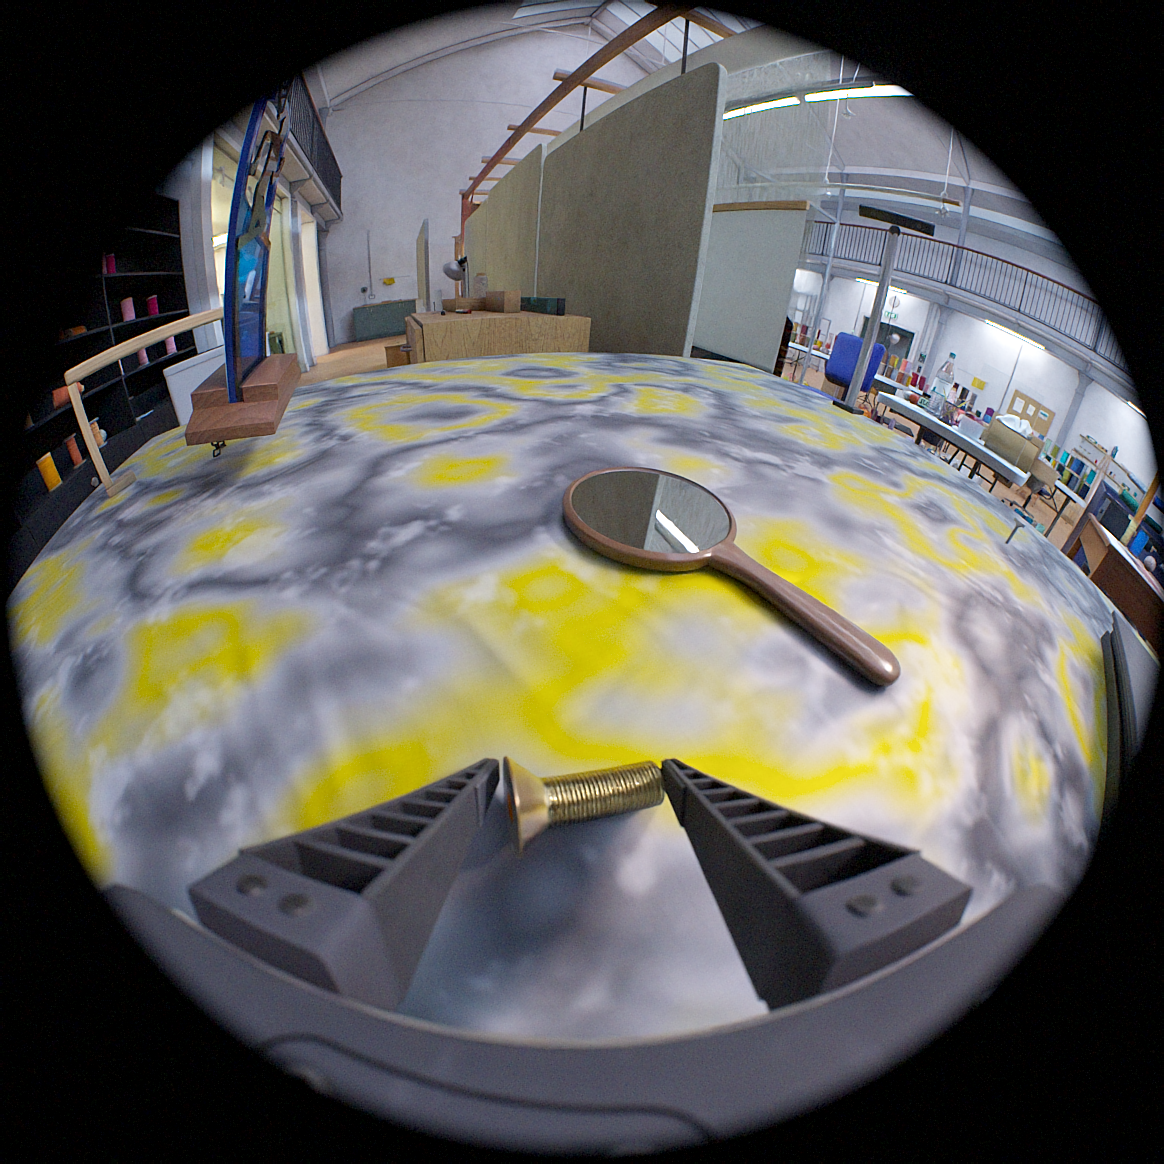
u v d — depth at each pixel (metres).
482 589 0.185
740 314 1.439
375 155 4.451
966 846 0.084
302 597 0.168
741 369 0.868
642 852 0.101
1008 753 0.113
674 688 0.150
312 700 0.127
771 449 0.384
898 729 0.133
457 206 6.242
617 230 0.977
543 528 0.228
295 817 0.092
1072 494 1.478
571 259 1.292
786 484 0.314
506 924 0.080
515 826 0.087
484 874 0.092
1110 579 0.505
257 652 0.139
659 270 0.893
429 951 0.070
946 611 0.198
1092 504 1.403
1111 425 2.303
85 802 0.053
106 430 0.880
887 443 0.537
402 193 5.455
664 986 0.067
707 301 1.586
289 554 0.193
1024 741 0.116
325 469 0.280
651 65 4.088
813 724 0.137
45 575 0.134
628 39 0.653
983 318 4.111
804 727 0.136
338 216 4.915
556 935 0.079
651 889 0.091
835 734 0.133
